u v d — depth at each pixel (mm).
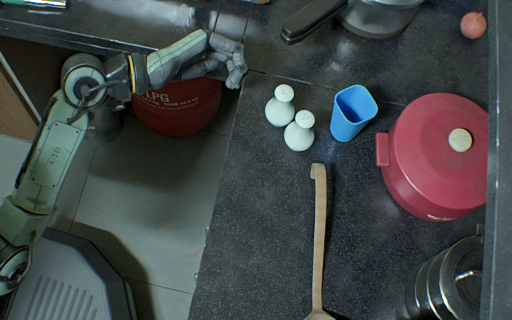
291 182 922
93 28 1009
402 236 900
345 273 870
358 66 1019
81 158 1797
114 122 1750
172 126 1687
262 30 1033
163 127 1699
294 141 912
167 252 1702
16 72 1325
